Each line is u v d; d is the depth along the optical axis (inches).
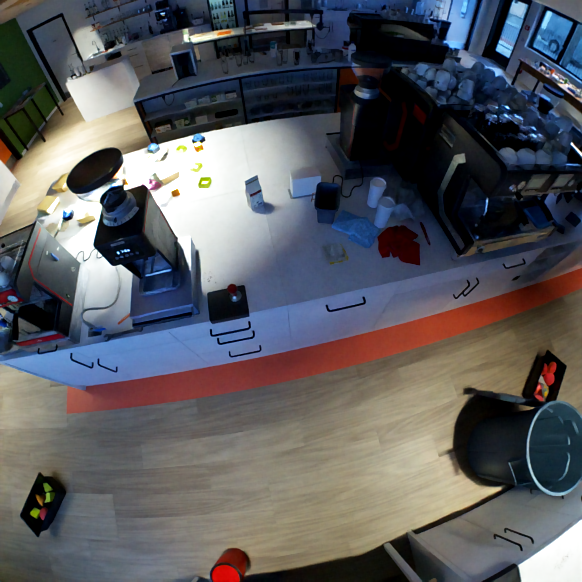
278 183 67.03
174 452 69.84
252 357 81.78
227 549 56.54
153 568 53.17
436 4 190.76
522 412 52.46
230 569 47.48
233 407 75.98
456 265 54.15
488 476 55.99
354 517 60.32
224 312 51.07
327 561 54.84
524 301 86.77
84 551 53.43
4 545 49.28
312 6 191.43
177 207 64.94
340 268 54.75
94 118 169.76
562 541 26.52
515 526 37.90
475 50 236.07
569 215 58.80
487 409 70.82
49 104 189.46
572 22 117.98
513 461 43.85
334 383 78.21
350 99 51.41
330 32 199.55
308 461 68.30
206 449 70.37
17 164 155.40
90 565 51.44
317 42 206.85
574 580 21.83
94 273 56.98
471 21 207.00
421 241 57.29
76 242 62.02
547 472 47.06
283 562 55.16
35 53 155.62
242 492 64.70
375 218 58.13
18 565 46.75
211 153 74.93
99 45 176.10
